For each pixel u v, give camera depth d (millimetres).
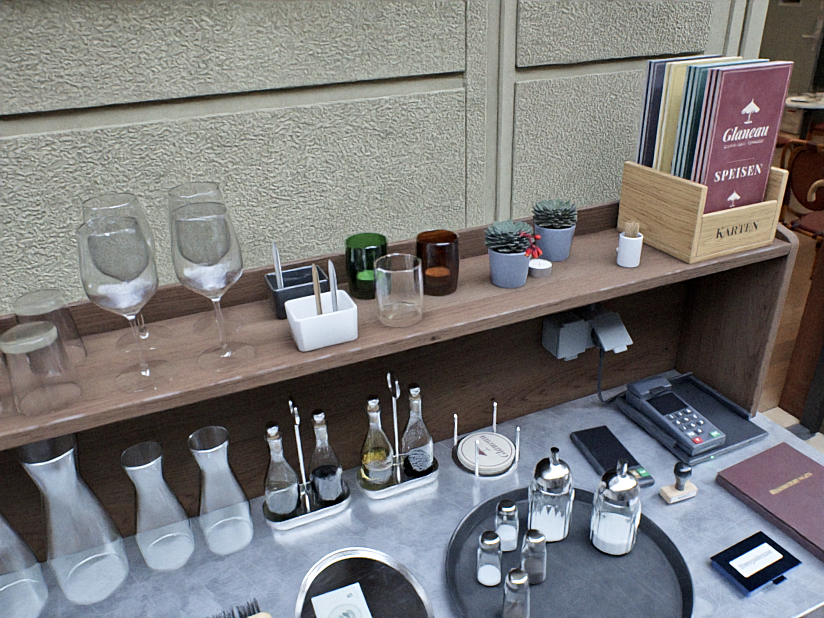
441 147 1107
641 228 1140
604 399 1371
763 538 1000
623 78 1197
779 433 1249
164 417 1008
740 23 1259
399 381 1163
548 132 1180
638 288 1013
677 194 1045
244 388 806
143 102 906
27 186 883
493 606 922
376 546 1035
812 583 941
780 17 7262
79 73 853
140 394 770
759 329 1221
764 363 1234
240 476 1110
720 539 1021
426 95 1058
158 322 936
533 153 1186
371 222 1112
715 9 1227
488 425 1299
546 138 1184
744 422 1261
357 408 1151
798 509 1043
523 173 1195
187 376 803
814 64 6944
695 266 1047
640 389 1283
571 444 1243
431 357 1170
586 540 1024
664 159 1094
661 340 1405
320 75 978
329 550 1031
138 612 939
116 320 916
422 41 1019
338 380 1110
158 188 952
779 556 967
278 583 977
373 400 1066
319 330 836
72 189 907
